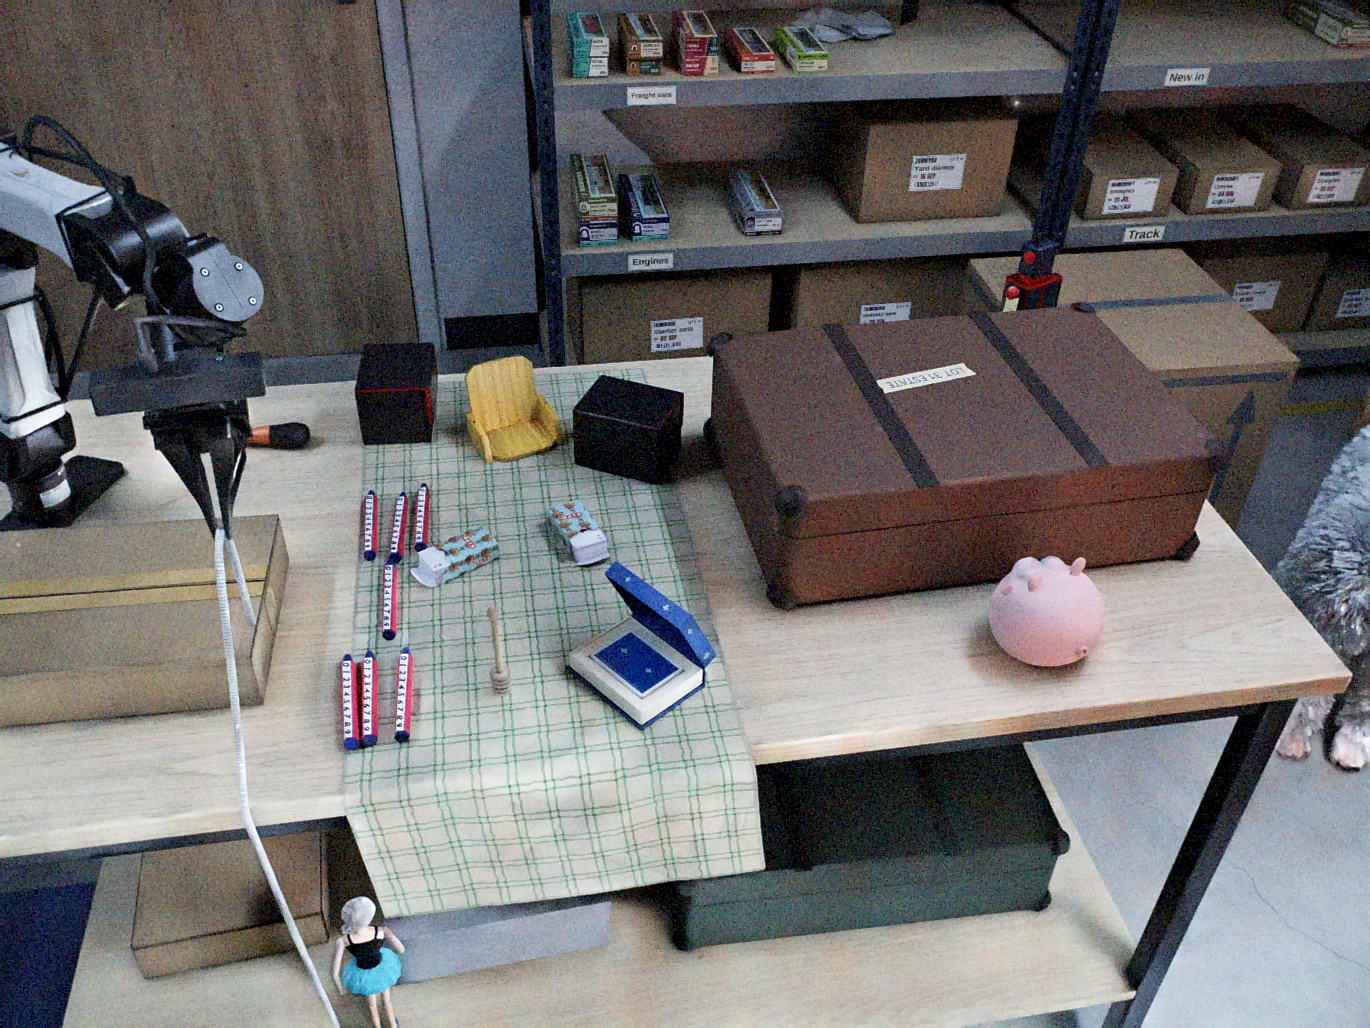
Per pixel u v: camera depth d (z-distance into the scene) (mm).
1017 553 1332
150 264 959
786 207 2957
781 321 3138
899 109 2832
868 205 2868
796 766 1242
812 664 1247
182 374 923
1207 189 2948
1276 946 1974
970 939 1721
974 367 1433
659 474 1482
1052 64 2680
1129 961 1701
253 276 980
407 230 3152
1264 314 3300
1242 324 2558
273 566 1267
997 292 2644
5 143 1107
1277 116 3208
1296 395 3320
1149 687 1234
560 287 2768
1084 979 1677
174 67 2822
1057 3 3066
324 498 1445
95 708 1154
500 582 1333
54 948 1907
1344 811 2195
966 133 2801
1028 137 3198
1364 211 3035
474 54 2921
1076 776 2243
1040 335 1497
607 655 1214
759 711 1194
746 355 1441
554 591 1324
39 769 1114
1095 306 2605
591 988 1647
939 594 1338
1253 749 1359
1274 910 2027
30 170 1054
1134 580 1366
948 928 1735
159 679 1143
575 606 1306
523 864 1177
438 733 1160
